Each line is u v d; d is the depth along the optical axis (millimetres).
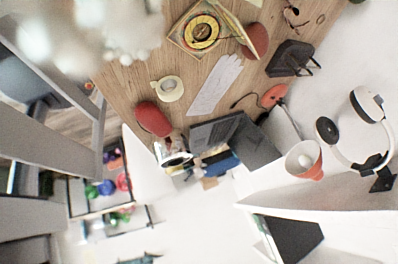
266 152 562
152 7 87
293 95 569
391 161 225
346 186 298
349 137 366
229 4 185
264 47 225
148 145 511
